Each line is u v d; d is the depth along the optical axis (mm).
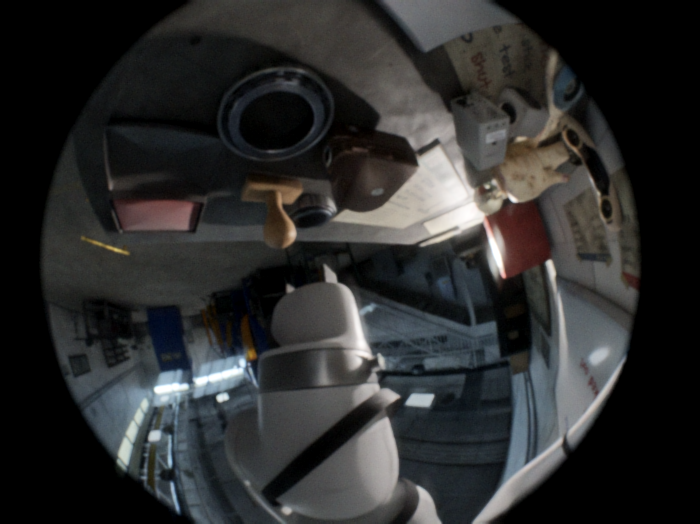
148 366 5610
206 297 4716
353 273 7538
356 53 63
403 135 153
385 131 145
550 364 483
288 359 81
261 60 54
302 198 223
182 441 2570
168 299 3423
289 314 117
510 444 973
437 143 171
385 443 57
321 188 219
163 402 3705
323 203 230
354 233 445
